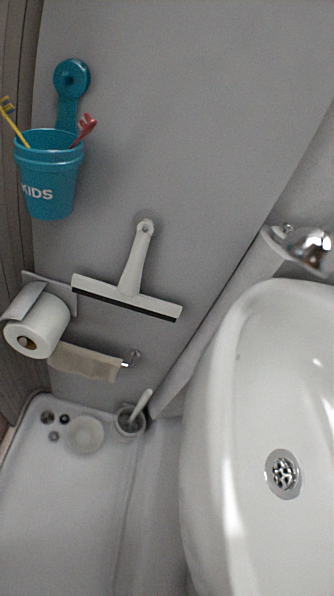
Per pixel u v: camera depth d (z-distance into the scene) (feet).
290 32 0.571
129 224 1.160
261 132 0.817
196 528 0.412
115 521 2.178
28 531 1.844
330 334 0.985
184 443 0.573
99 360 1.750
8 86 0.805
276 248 1.036
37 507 2.045
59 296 1.530
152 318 1.601
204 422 0.494
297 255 0.545
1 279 1.498
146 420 2.927
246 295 0.807
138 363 2.012
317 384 0.999
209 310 1.515
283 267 1.026
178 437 2.393
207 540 0.365
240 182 0.961
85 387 2.518
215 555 0.332
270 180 0.935
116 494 2.395
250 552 0.516
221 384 0.533
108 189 1.051
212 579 0.331
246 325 0.878
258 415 0.880
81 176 1.020
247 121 0.799
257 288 0.853
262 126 0.802
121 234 1.203
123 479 2.535
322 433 0.872
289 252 0.563
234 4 0.541
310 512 0.647
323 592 0.425
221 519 0.344
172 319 1.466
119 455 2.727
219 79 0.716
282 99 0.726
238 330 0.679
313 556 0.527
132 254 1.195
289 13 0.530
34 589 1.458
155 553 1.566
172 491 1.990
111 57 0.696
